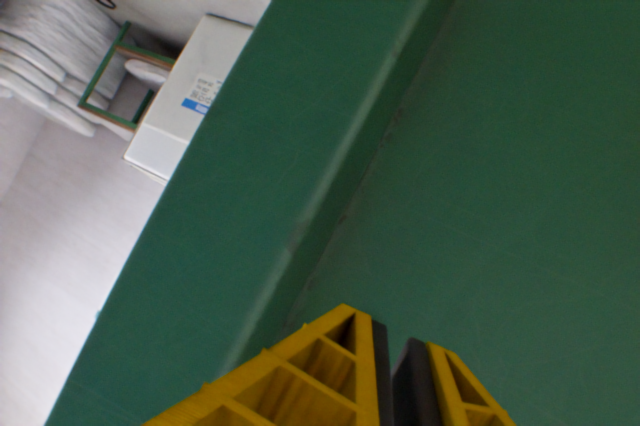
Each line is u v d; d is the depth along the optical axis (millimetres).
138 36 5375
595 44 323
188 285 331
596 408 282
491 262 315
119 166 5505
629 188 301
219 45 3855
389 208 339
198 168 347
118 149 5556
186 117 3798
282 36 351
